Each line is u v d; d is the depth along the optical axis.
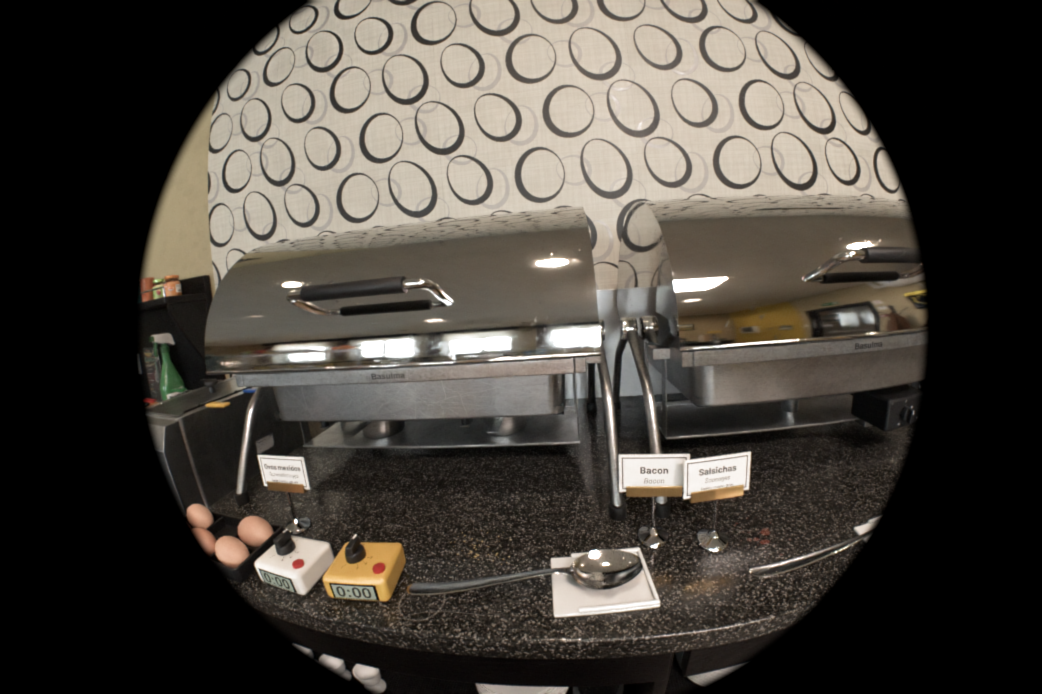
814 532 0.375
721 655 0.307
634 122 0.862
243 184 0.967
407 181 0.929
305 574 0.344
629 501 0.500
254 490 0.566
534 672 0.326
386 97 0.900
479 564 0.399
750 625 0.276
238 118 0.938
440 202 0.931
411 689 0.495
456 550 0.425
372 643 0.339
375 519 0.492
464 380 0.513
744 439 0.644
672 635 0.283
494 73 0.870
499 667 0.328
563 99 0.867
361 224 0.956
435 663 0.335
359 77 0.896
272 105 0.925
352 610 0.328
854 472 0.475
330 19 0.873
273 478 0.460
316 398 0.539
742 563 0.355
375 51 0.882
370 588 0.333
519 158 0.898
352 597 0.335
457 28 0.858
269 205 0.970
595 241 0.914
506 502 0.523
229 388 0.788
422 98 0.893
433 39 0.867
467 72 0.875
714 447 0.629
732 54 0.811
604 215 0.903
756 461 0.562
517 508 0.507
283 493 0.560
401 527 0.473
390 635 0.308
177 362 1.049
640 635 0.288
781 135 0.833
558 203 0.907
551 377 0.503
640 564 0.355
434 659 0.334
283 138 0.937
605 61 0.844
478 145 0.901
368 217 0.952
